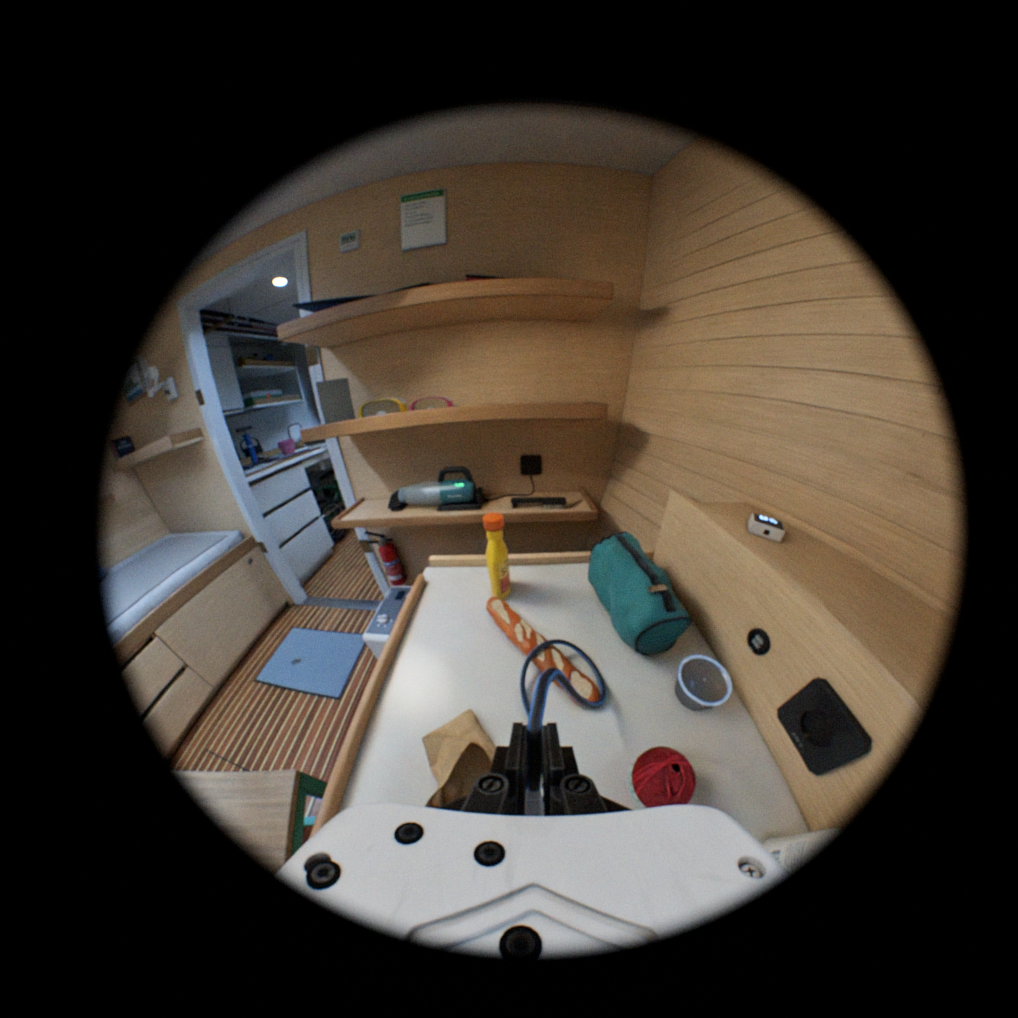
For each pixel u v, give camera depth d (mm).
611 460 995
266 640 1092
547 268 636
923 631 140
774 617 232
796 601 204
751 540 351
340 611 1362
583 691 287
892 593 203
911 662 120
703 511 381
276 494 1301
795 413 355
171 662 552
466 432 919
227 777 203
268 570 1202
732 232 333
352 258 557
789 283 281
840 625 157
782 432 388
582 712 279
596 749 237
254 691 818
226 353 1048
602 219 542
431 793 193
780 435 397
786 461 390
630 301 691
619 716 270
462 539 1161
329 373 757
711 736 229
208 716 636
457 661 347
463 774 207
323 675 971
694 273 471
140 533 839
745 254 333
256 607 1082
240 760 543
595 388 852
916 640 135
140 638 444
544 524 1136
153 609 530
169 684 528
